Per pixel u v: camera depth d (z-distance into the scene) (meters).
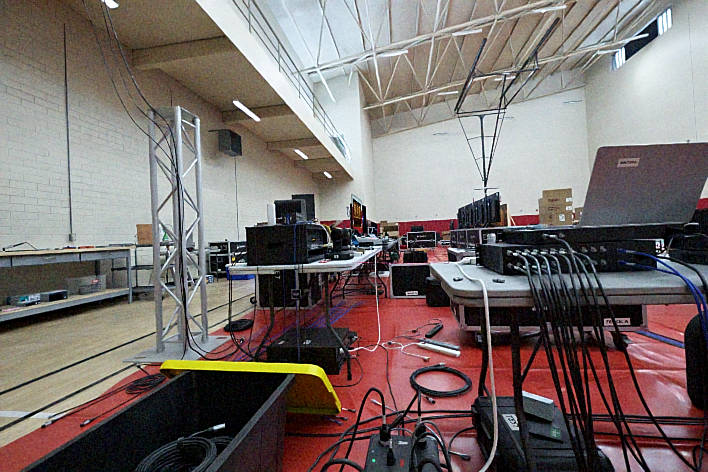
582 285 0.736
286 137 11.425
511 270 0.987
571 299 0.721
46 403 1.803
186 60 5.826
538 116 24.844
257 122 9.846
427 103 25.646
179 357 2.409
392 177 26.536
